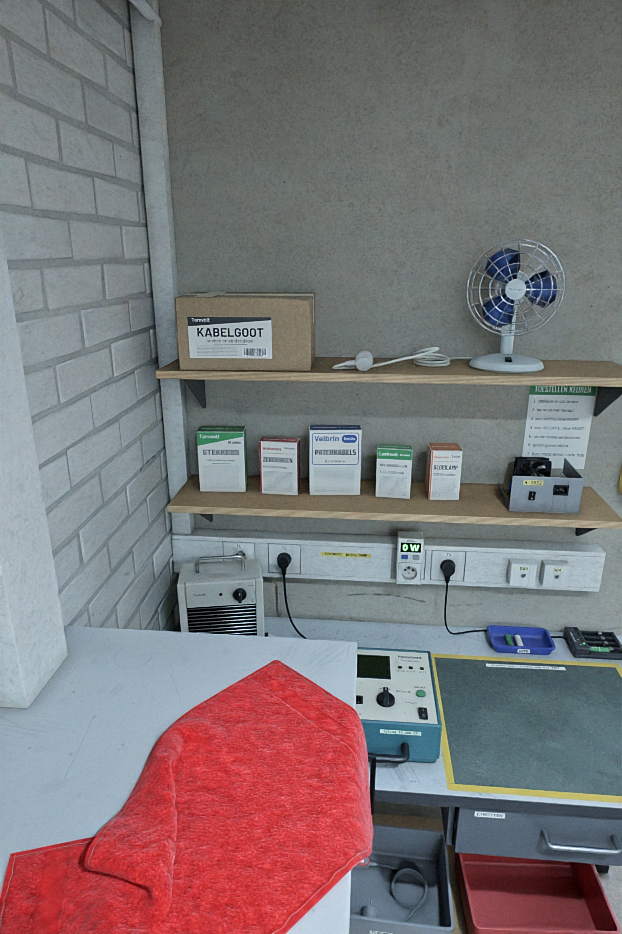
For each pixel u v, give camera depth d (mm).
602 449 1467
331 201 1343
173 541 1595
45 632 877
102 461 1164
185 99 1304
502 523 1323
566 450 1469
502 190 1305
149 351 1408
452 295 1384
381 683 1287
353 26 1233
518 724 1310
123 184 1235
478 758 1222
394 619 1673
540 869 1704
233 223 1377
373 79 1260
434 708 1216
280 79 1276
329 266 1388
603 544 1545
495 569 1535
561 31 1204
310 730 792
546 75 1230
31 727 803
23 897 586
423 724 1171
